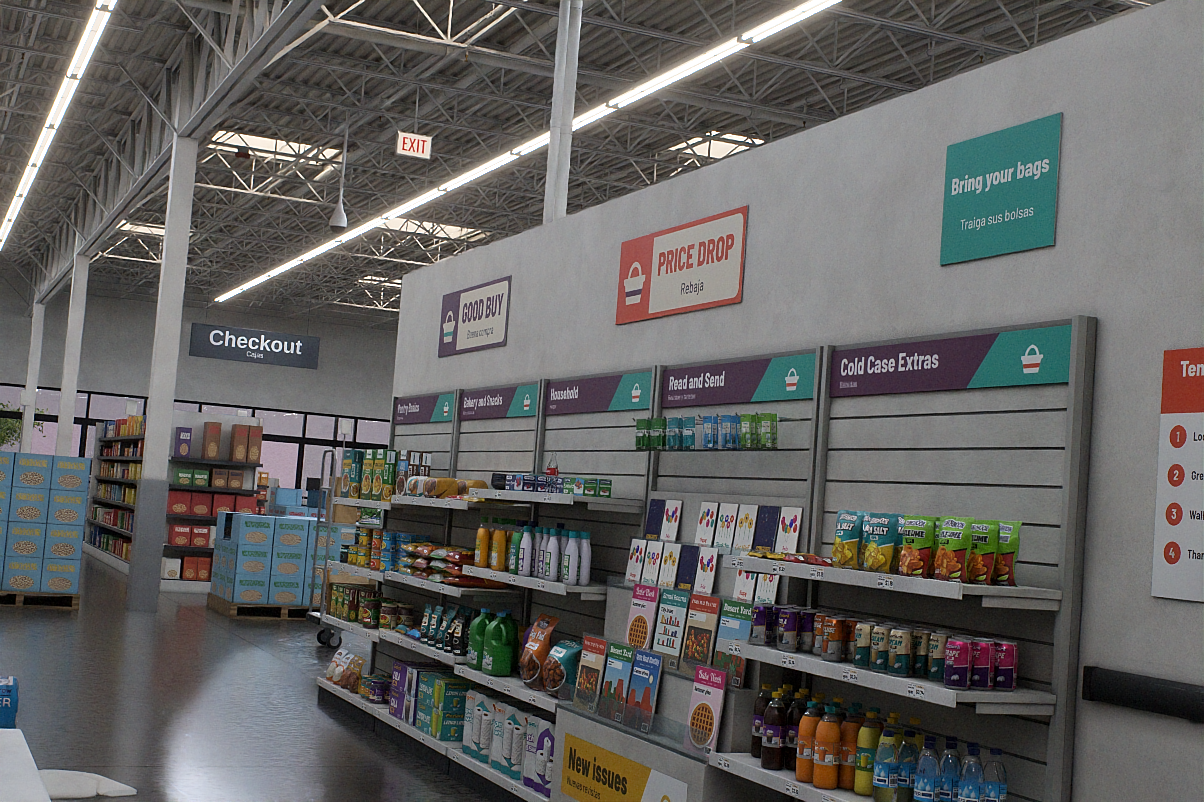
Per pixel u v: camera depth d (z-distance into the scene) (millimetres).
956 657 3821
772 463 5310
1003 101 4411
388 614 8256
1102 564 3870
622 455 6426
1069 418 3938
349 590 8904
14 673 9351
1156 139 3842
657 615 5619
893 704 4543
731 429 5371
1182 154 3757
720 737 4945
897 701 4526
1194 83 3743
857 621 4371
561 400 7063
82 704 8329
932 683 3944
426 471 8369
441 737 7225
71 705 8264
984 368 4294
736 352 5702
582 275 7107
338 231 15159
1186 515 3624
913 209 4763
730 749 4879
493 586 7305
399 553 8396
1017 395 4168
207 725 7943
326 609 12204
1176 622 3629
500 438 7766
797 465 5160
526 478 6589
